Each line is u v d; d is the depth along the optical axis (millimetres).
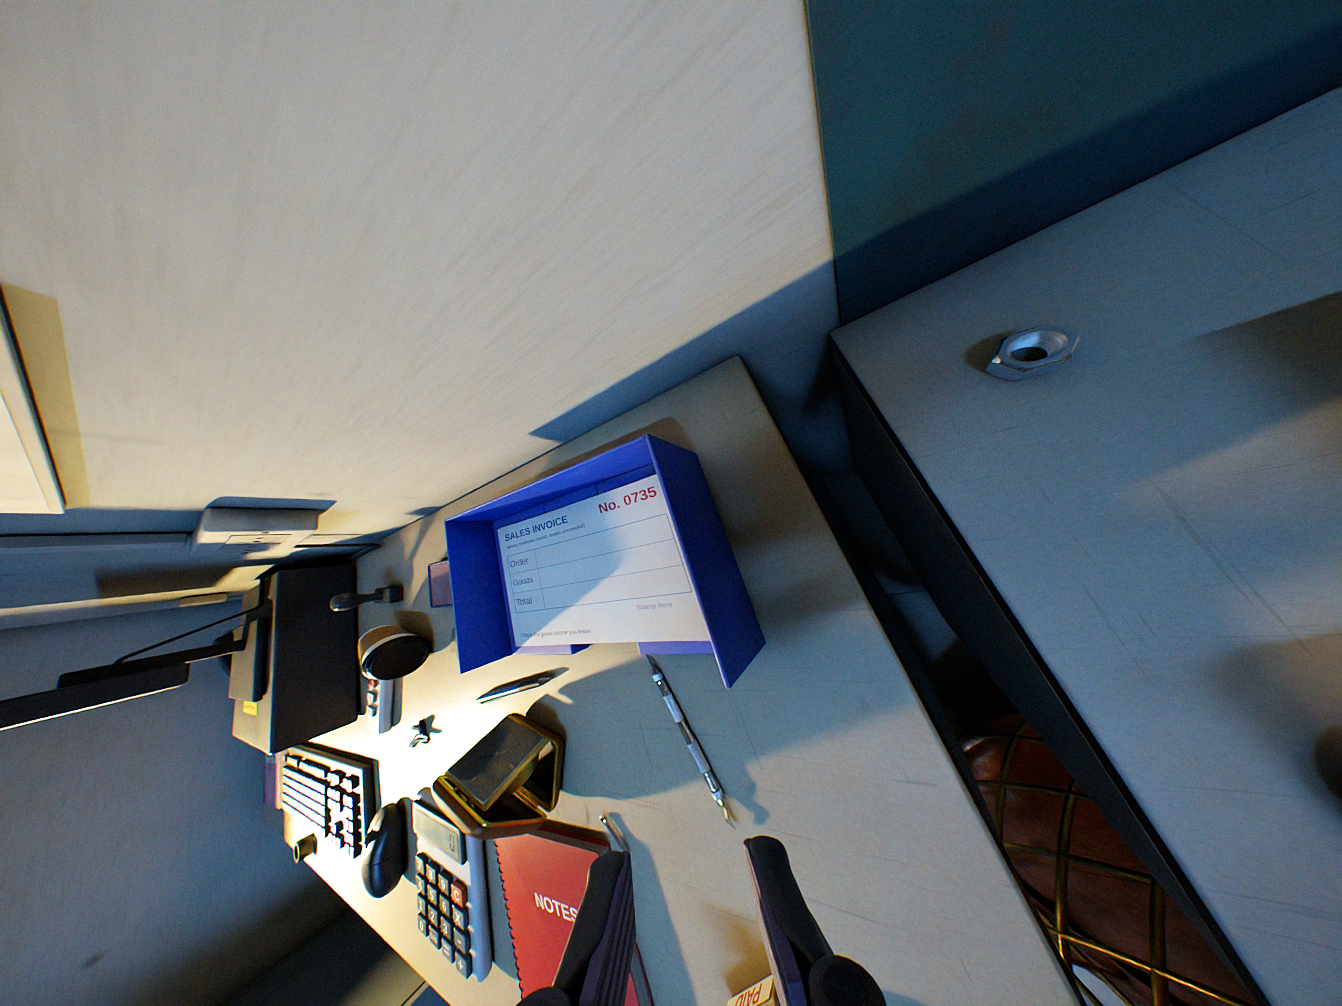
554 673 301
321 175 101
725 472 230
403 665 397
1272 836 126
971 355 188
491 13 79
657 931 223
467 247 130
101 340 136
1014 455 174
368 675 376
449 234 124
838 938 170
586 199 122
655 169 117
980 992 142
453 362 189
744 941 194
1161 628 144
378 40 79
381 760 471
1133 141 141
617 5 81
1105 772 165
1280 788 126
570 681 289
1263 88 130
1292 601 128
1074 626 157
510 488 366
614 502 250
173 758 741
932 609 729
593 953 78
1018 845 405
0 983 543
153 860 677
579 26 83
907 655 460
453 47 83
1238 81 126
